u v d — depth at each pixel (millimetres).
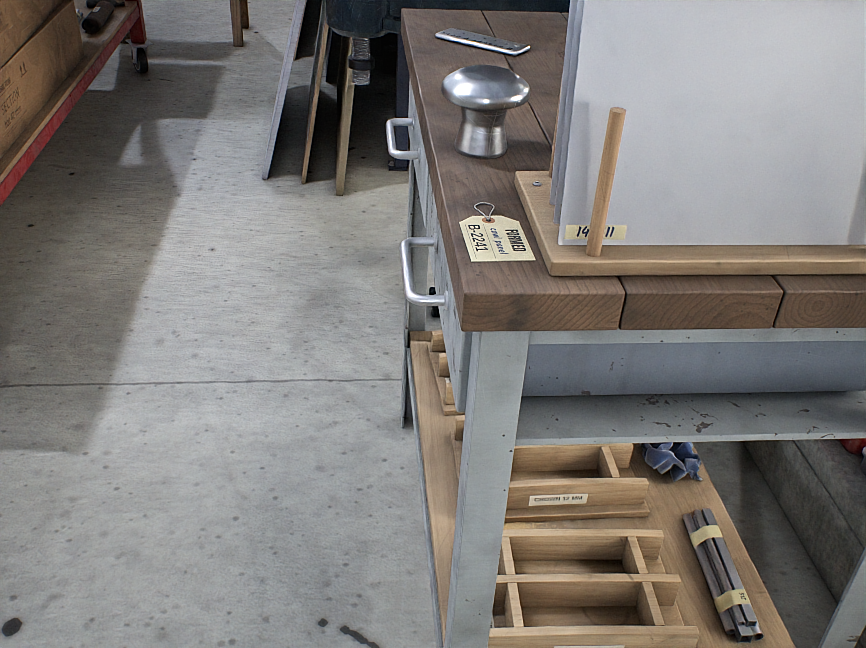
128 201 2474
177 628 1306
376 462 1626
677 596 1132
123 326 1956
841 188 676
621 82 623
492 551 829
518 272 665
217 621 1319
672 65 621
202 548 1435
